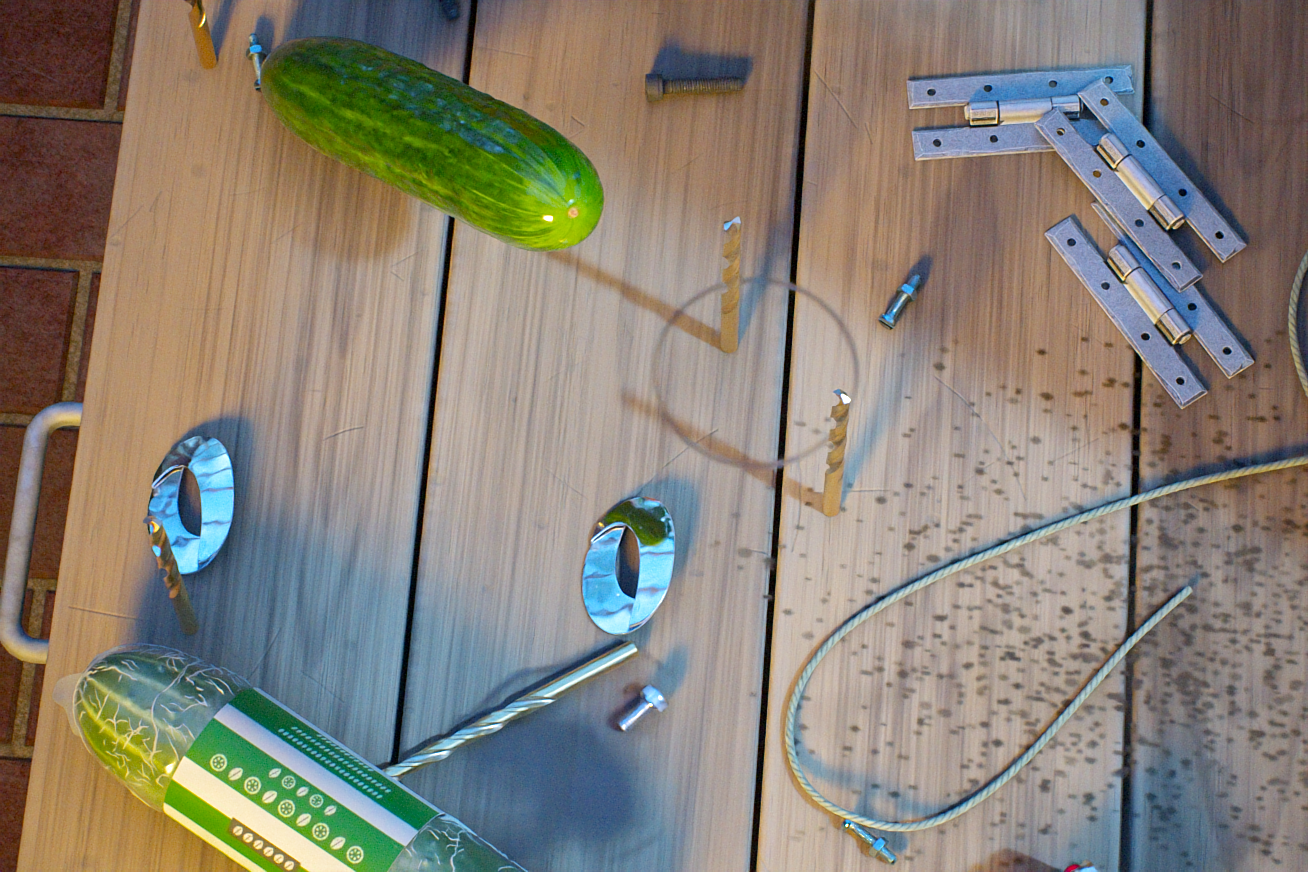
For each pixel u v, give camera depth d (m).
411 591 1.358
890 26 1.428
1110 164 1.399
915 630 1.338
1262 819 1.311
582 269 1.392
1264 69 1.421
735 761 1.320
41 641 1.493
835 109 1.415
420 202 1.402
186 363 1.378
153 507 1.355
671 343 1.380
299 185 1.405
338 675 1.333
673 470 1.362
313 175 1.406
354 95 1.344
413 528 1.355
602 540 1.349
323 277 1.391
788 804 1.314
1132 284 1.382
